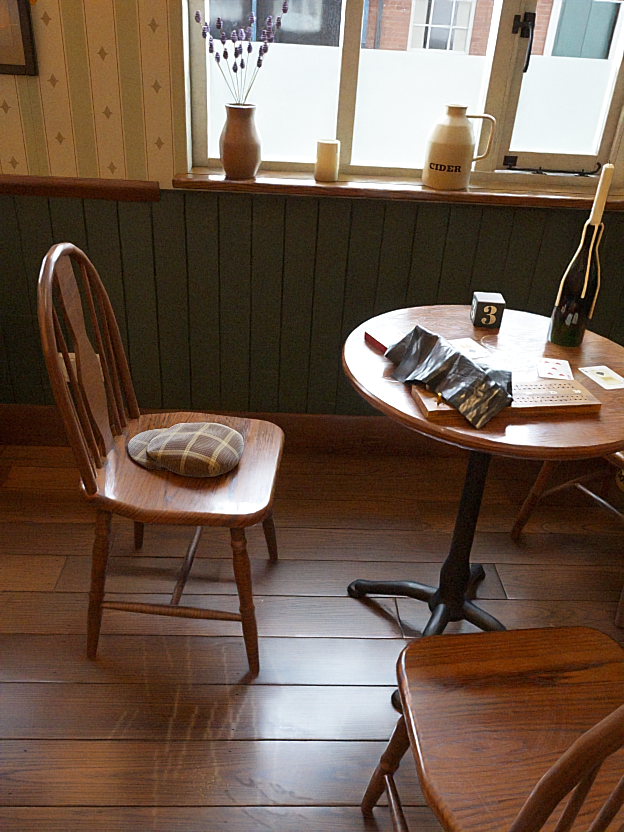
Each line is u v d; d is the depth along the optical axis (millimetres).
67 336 2155
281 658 1622
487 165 2047
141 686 1534
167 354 2197
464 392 1144
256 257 2050
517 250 2065
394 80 1955
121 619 1697
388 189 1898
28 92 1810
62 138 1868
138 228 1995
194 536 1736
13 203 1949
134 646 1628
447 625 1739
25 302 2095
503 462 2404
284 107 1981
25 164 1898
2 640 1621
